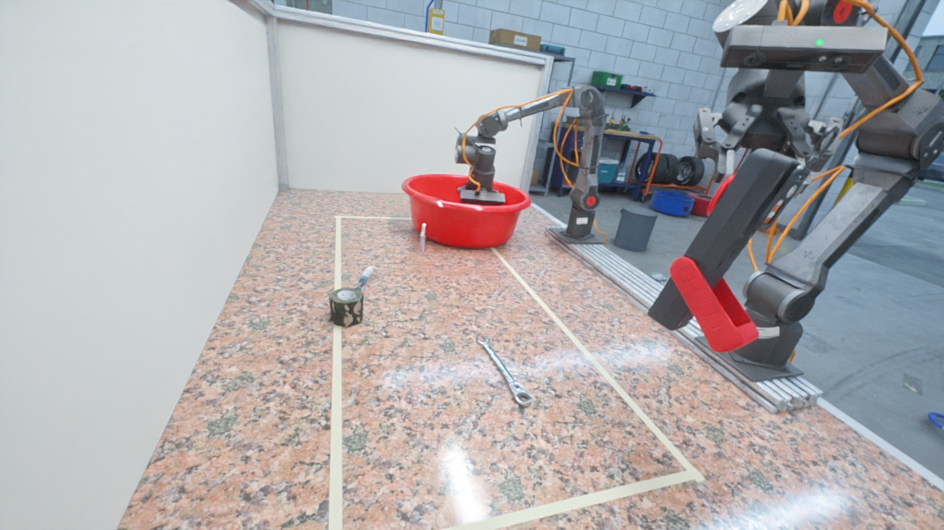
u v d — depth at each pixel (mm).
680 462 525
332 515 403
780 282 664
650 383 671
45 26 287
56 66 298
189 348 549
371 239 1094
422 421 531
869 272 3984
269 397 534
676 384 678
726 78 5758
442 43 1355
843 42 358
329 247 1008
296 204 1282
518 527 417
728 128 450
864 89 533
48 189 287
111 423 361
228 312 697
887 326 2827
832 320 2797
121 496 375
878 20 463
